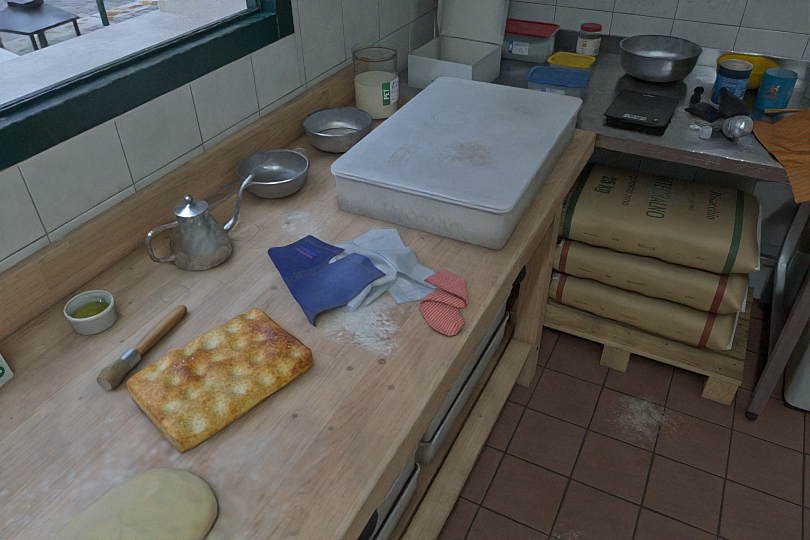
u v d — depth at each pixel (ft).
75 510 2.667
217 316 3.650
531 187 4.434
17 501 2.705
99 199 3.943
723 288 6.435
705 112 5.915
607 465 6.302
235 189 4.824
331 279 3.834
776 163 5.194
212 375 3.108
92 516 2.462
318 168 5.079
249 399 3.042
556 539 5.684
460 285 3.751
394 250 3.937
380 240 4.202
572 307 7.623
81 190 3.810
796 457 6.350
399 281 3.833
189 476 2.648
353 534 2.680
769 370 6.292
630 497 6.014
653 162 7.962
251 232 4.347
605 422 6.729
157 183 4.237
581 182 7.049
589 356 7.519
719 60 6.606
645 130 5.726
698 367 6.808
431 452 5.473
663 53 6.982
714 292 6.470
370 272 3.808
